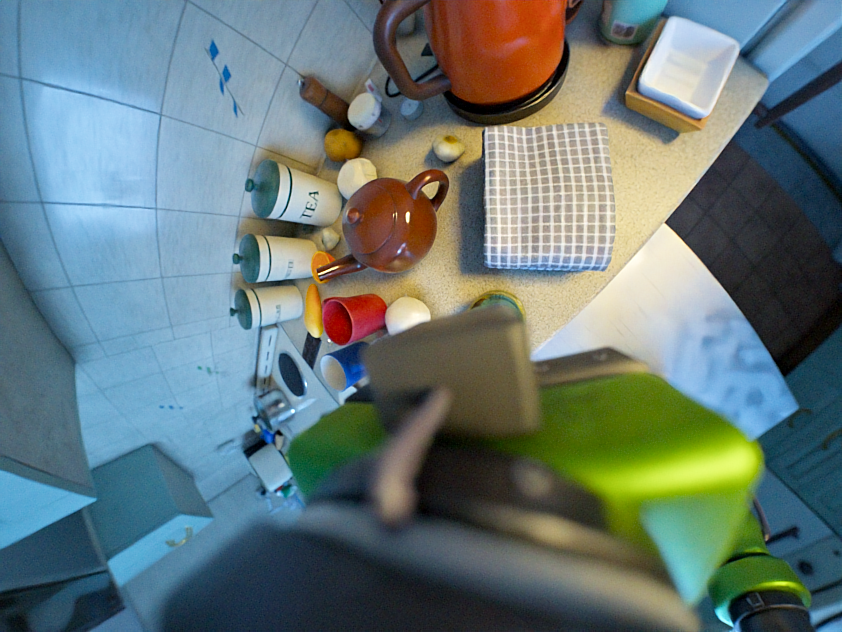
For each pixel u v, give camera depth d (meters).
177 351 0.386
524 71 0.147
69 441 0.109
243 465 1.357
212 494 1.209
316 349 0.526
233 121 0.213
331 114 0.282
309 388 0.621
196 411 0.561
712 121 0.105
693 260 0.221
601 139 0.142
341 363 0.342
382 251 0.239
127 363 0.278
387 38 0.121
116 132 0.108
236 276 0.422
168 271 0.278
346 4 0.171
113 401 0.273
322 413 0.614
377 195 0.213
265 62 0.180
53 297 0.121
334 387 0.373
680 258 0.232
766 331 0.455
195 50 0.114
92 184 0.115
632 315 0.291
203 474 0.869
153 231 0.219
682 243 0.226
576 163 0.159
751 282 0.475
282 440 0.881
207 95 0.162
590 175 0.155
